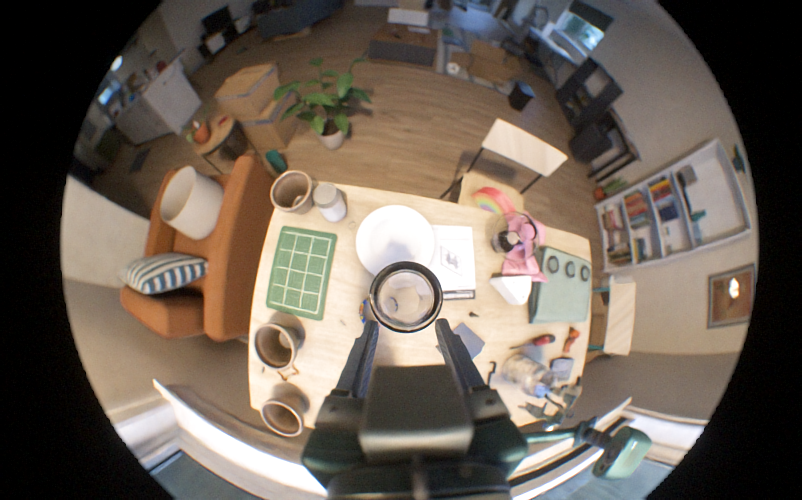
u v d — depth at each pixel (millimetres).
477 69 1853
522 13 2730
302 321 455
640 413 241
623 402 358
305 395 404
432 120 1620
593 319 1181
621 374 678
